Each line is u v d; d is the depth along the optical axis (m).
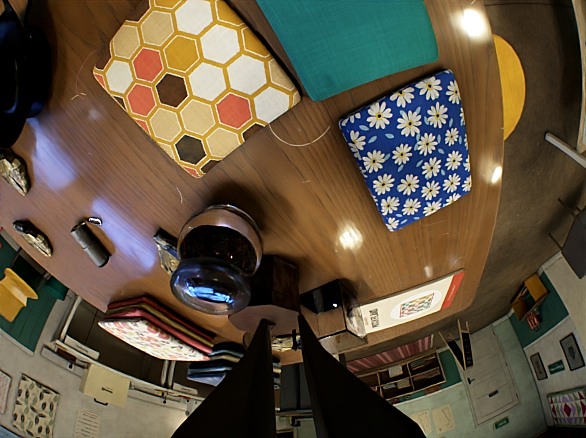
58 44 0.078
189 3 0.084
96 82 0.114
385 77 0.134
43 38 0.064
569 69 0.416
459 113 0.135
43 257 0.256
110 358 1.839
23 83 0.069
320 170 0.186
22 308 1.073
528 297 2.404
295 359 0.560
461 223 0.236
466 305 0.426
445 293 0.348
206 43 0.105
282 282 0.236
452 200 0.195
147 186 0.186
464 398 2.790
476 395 2.678
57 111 0.118
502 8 0.385
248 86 0.127
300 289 0.307
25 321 1.052
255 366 0.067
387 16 0.094
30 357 0.928
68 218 0.202
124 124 0.144
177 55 0.107
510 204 1.188
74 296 1.698
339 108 0.151
